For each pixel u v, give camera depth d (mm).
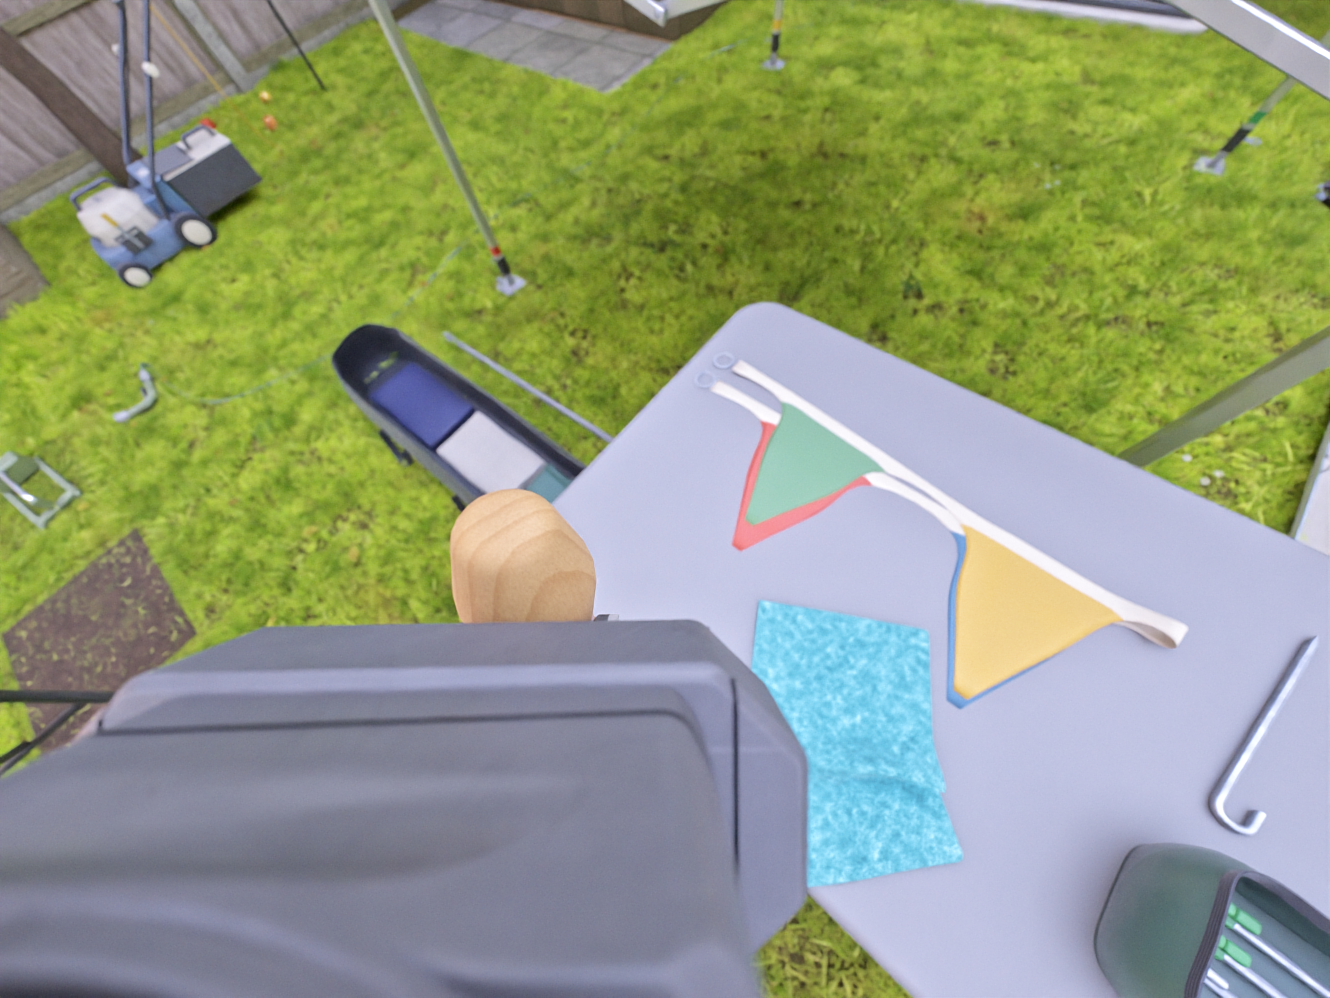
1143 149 1746
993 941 371
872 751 423
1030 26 2226
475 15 3221
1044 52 2117
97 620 1476
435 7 3389
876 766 406
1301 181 1588
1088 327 1435
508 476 1451
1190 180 1662
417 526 1457
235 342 1980
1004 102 1993
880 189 1871
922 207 1776
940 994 362
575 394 1601
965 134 1944
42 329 2173
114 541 1610
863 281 1633
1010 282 1555
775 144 2083
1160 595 462
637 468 606
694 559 542
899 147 1945
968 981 363
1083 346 1426
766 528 547
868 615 490
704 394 643
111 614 1479
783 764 68
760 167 2032
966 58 2157
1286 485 1176
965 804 411
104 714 66
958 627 473
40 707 1371
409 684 66
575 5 2894
